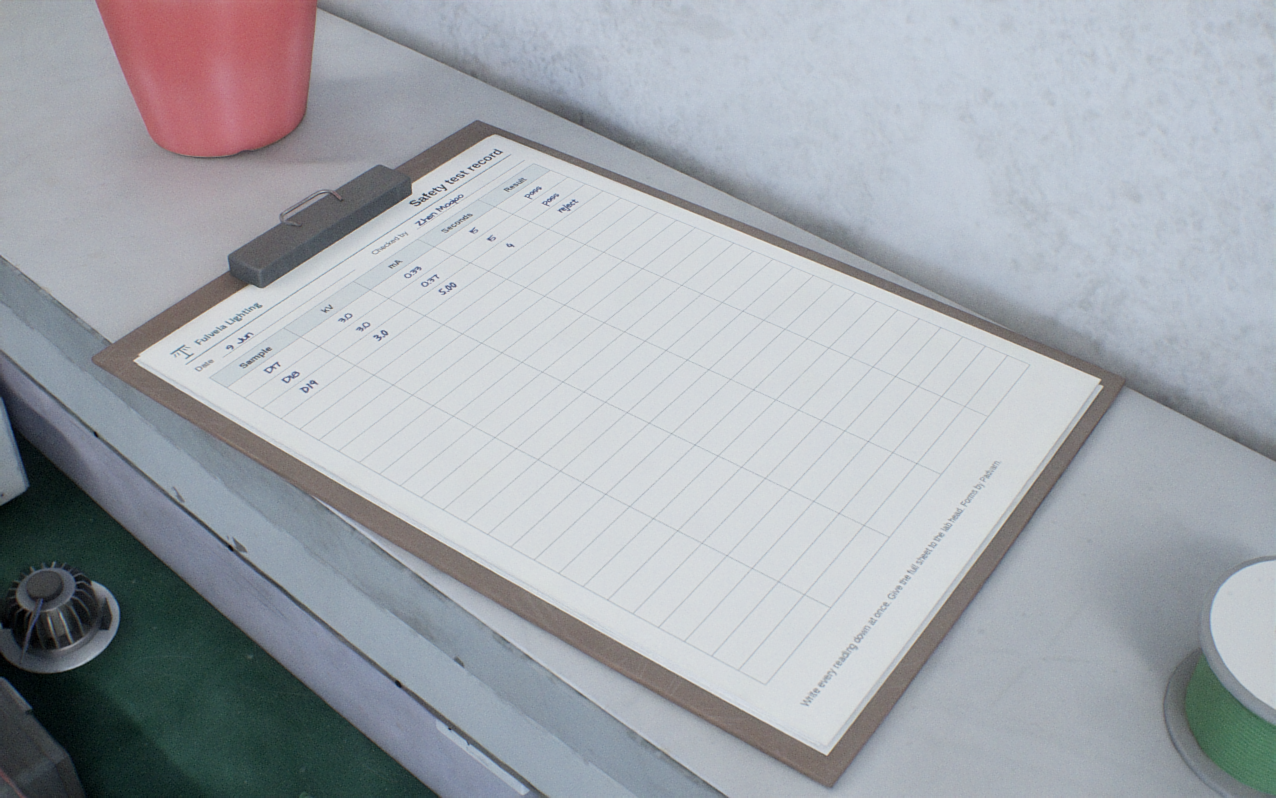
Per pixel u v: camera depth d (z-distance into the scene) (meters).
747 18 0.621
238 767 1.122
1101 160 0.537
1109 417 0.544
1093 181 0.544
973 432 0.528
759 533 0.486
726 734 0.427
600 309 0.579
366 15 0.801
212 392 0.534
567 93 0.721
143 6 0.608
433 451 0.513
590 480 0.503
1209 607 0.415
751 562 0.475
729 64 0.641
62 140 0.685
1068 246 0.566
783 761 0.418
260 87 0.651
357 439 0.516
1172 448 0.531
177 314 0.573
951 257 0.609
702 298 0.587
